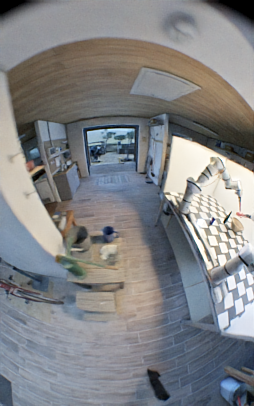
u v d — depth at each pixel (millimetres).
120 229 1975
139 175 3854
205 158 1032
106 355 471
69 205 2553
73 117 1650
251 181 592
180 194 1478
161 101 892
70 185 2508
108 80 411
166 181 1353
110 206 2462
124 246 1718
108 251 931
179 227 1674
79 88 474
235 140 1121
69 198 2710
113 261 792
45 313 774
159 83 403
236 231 838
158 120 1726
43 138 1355
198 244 790
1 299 600
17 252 627
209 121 995
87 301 767
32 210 468
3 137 140
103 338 665
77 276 759
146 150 3343
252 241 647
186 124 1965
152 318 870
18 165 297
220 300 376
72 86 395
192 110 866
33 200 475
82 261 578
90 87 505
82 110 1304
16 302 710
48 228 647
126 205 2480
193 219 1025
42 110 677
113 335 708
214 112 577
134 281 1294
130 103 1164
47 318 725
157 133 2263
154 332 710
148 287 1214
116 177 3697
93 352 487
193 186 795
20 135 1178
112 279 772
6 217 323
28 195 423
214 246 787
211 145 2560
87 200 2671
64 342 520
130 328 786
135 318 893
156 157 2823
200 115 927
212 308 402
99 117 2217
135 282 1282
